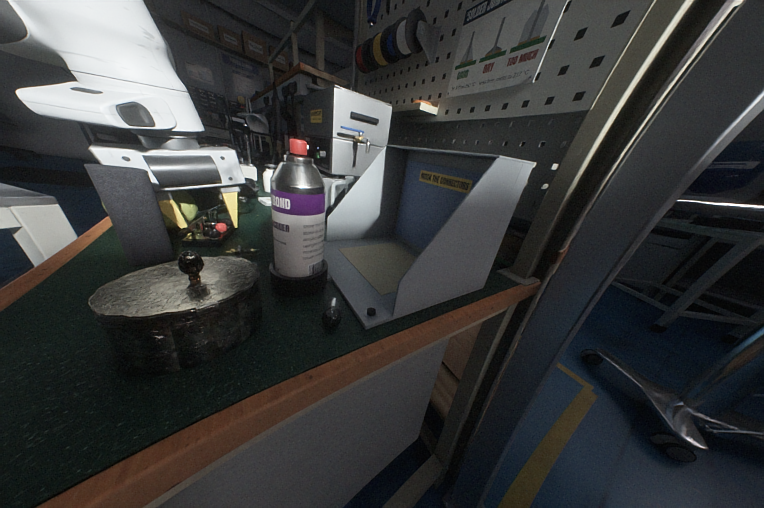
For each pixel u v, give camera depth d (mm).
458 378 901
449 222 270
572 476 869
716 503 932
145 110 295
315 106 616
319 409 322
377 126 593
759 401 1406
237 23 4063
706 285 1630
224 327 204
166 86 311
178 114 324
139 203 297
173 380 191
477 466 636
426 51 582
